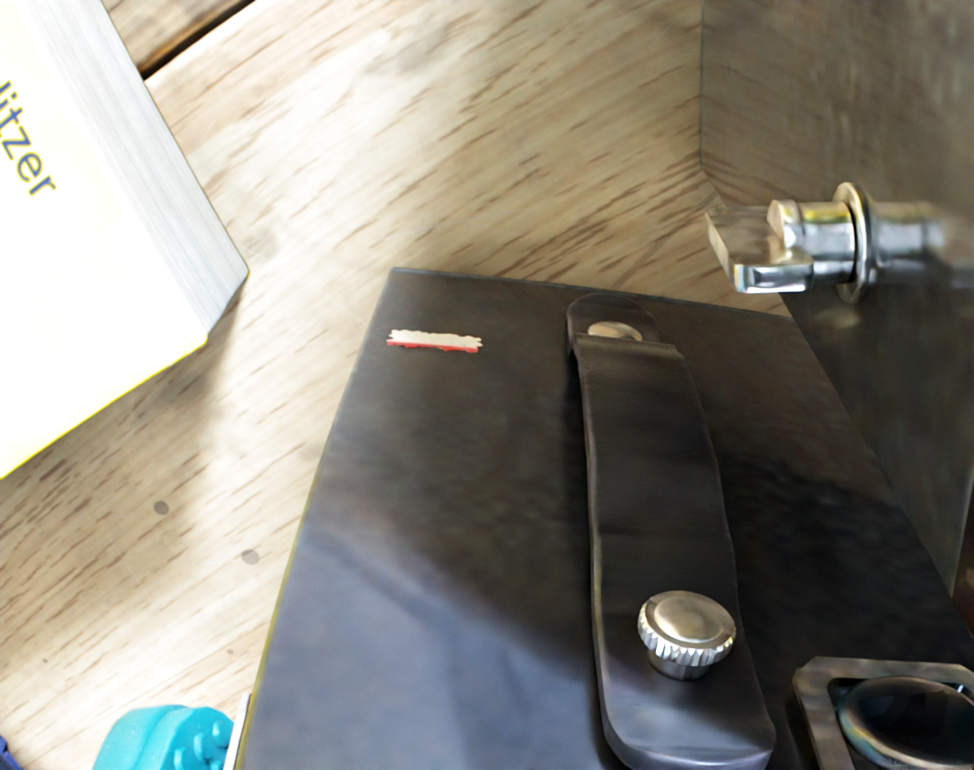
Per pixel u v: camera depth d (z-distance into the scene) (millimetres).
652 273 173
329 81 137
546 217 162
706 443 115
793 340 174
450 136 149
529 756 83
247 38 128
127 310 127
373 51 135
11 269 116
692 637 87
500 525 108
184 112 133
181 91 130
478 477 114
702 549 102
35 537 177
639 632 88
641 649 92
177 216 132
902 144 66
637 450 110
